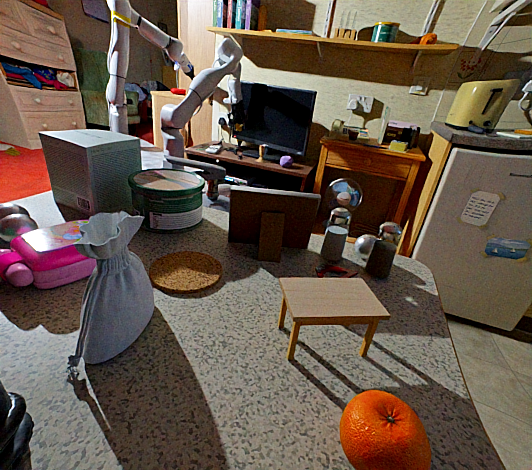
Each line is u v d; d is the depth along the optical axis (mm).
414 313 419
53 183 575
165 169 597
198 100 1401
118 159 562
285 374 308
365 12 1721
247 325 361
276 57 1951
